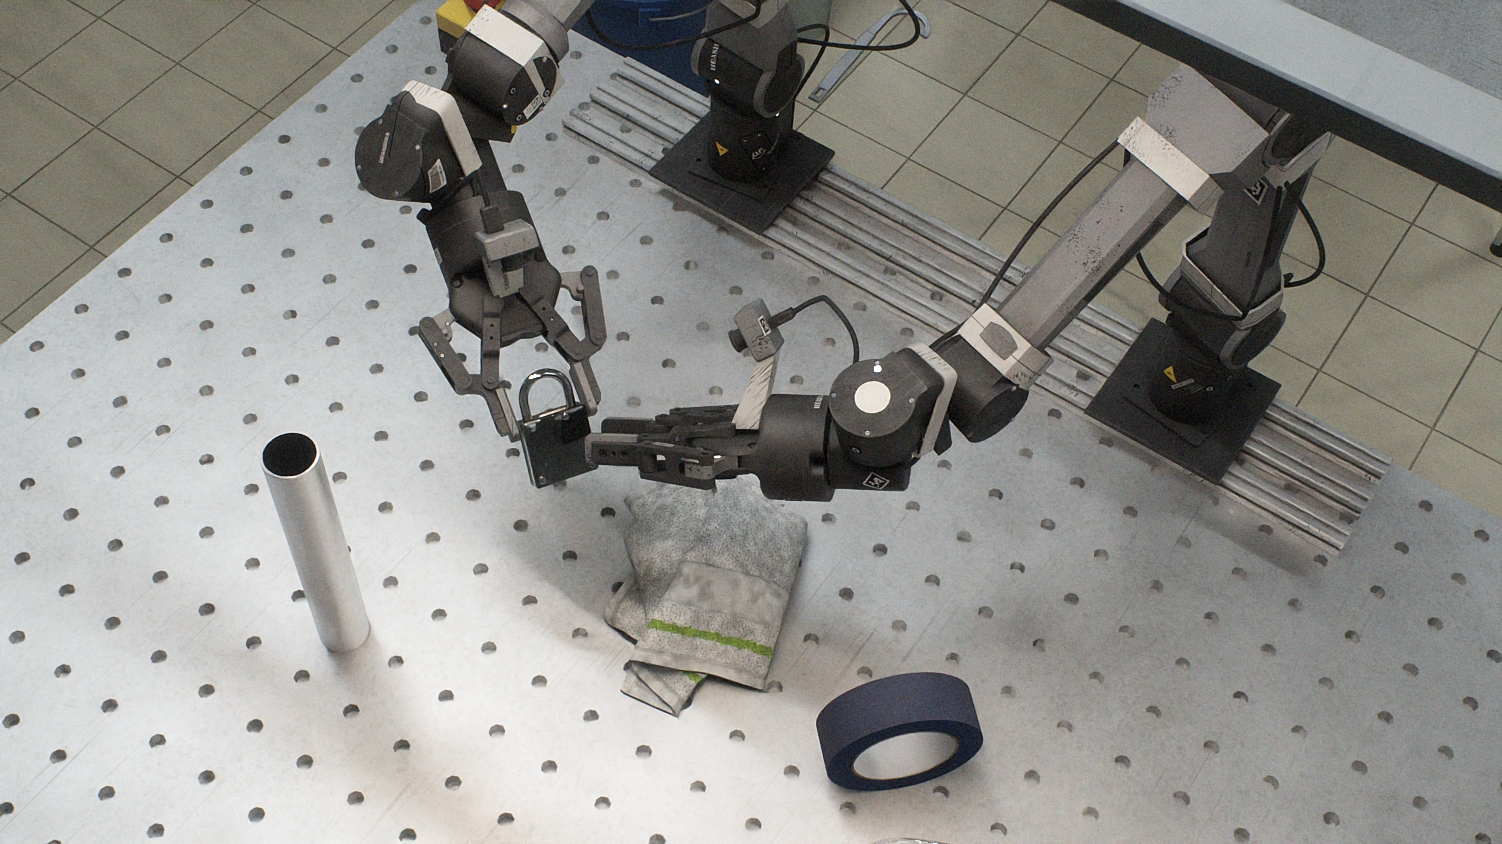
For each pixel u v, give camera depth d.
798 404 1.217
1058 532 1.475
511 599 1.418
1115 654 1.411
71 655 1.375
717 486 1.406
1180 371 1.459
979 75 2.954
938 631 1.417
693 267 1.635
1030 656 1.407
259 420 1.507
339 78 1.743
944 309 1.580
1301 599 1.447
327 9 2.982
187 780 1.320
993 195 2.800
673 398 1.538
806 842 1.311
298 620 1.400
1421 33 2.720
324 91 1.732
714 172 1.650
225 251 1.612
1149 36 0.637
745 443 1.214
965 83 2.941
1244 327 1.372
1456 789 1.356
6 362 1.531
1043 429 1.534
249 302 1.579
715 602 1.378
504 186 1.285
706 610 1.377
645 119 1.699
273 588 1.415
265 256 1.610
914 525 1.473
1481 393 2.613
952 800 1.335
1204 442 1.501
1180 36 0.629
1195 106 1.159
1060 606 1.434
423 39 1.779
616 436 1.239
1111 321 1.584
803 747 1.355
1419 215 2.812
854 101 2.907
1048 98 2.929
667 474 1.205
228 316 1.570
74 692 1.357
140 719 1.346
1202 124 1.155
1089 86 2.949
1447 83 0.615
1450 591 1.457
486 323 1.257
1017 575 1.449
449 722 1.355
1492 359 2.651
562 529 1.457
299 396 1.523
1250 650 1.418
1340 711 1.390
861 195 1.654
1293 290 2.712
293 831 1.301
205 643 1.385
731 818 1.320
